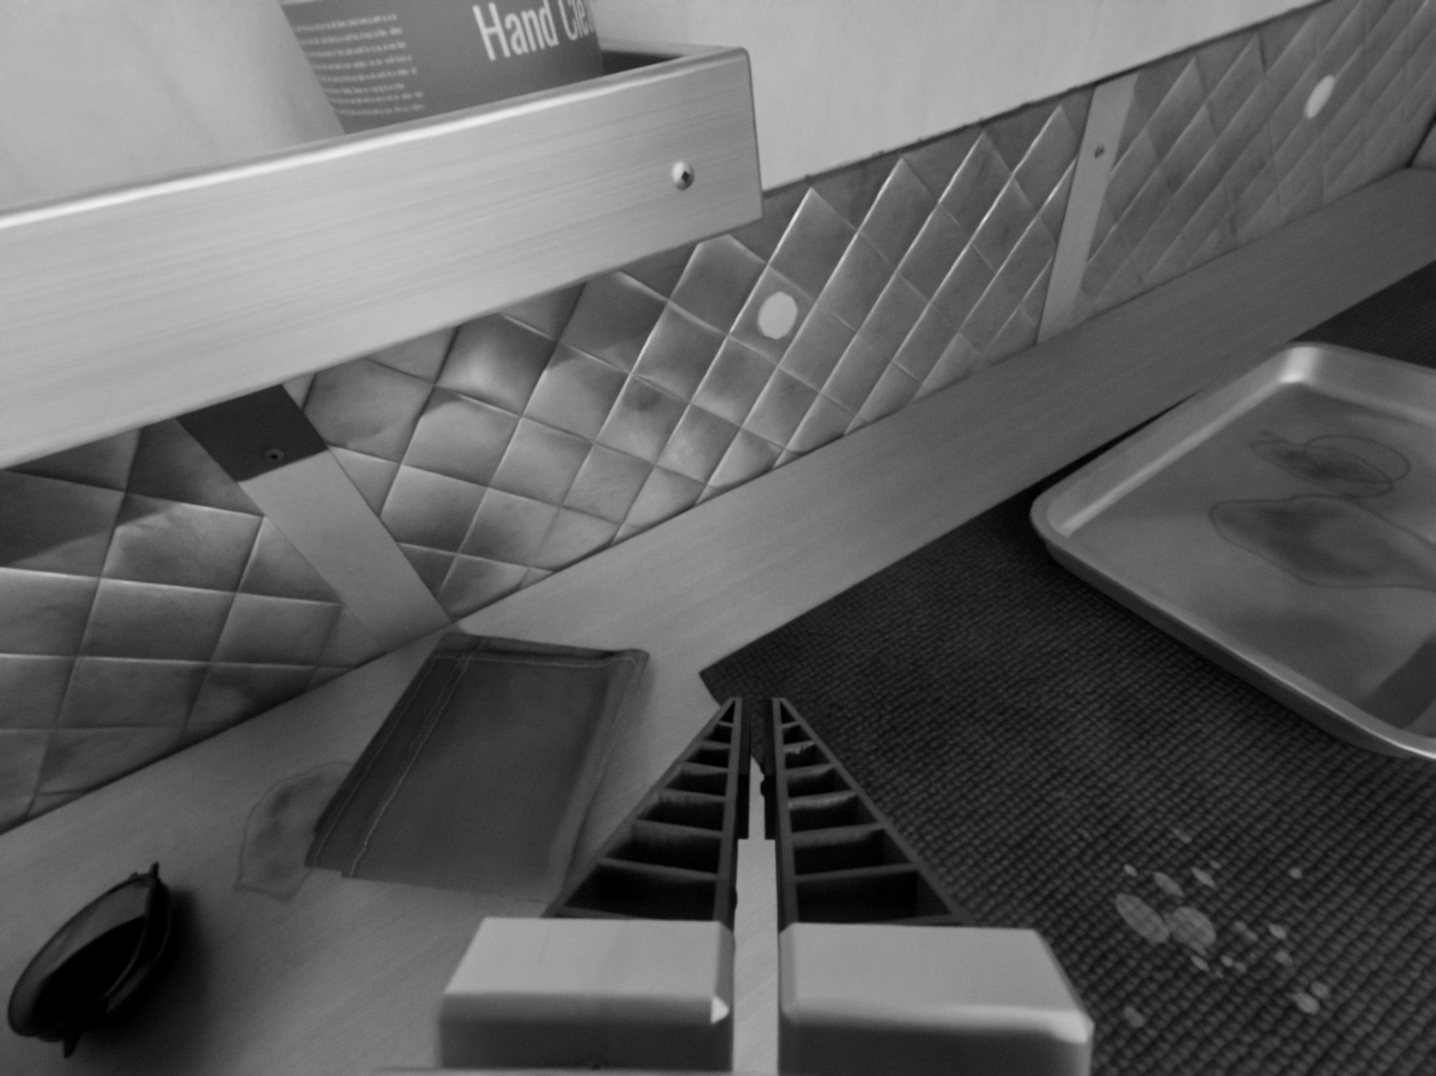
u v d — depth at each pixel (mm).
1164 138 512
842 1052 57
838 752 317
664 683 364
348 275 167
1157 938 245
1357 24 554
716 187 203
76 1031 264
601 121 176
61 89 211
